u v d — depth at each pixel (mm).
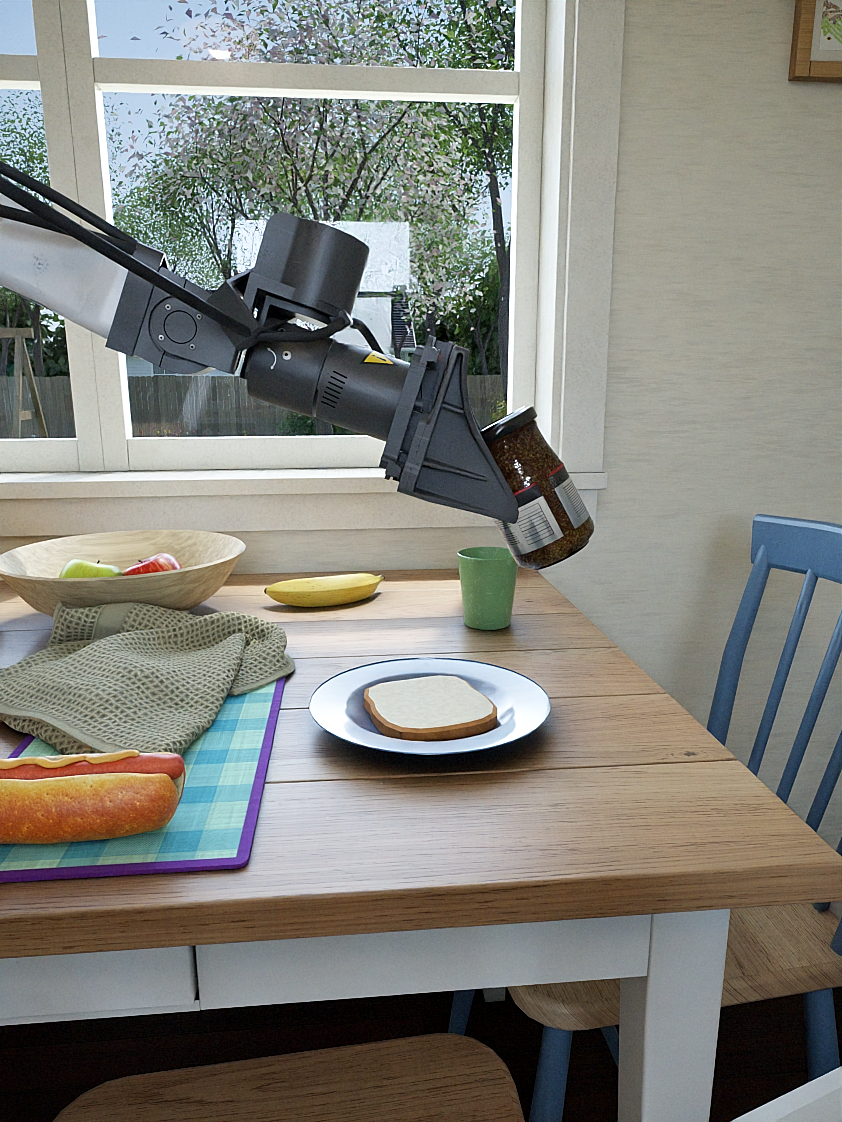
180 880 449
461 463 516
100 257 477
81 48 1148
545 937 511
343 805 529
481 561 883
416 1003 1321
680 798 536
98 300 479
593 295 1177
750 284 1210
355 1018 1290
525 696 672
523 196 1253
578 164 1133
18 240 471
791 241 1201
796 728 1398
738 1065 1197
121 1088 654
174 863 460
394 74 1197
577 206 1146
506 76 1212
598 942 515
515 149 1253
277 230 503
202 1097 646
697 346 1225
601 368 1203
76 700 640
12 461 1273
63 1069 1195
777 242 1200
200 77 1173
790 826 501
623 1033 582
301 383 515
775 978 777
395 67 1195
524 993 761
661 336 1216
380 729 628
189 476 1205
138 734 591
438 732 607
